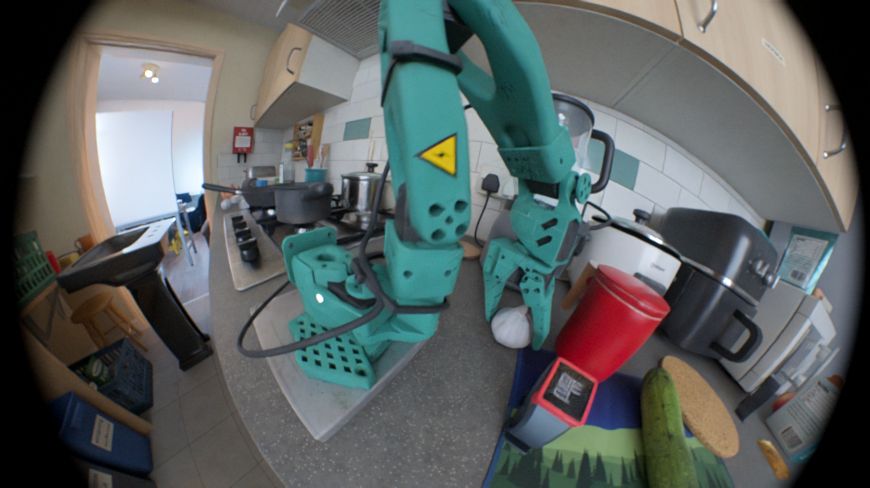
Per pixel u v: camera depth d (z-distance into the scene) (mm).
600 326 99
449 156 52
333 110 659
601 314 101
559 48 157
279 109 547
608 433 55
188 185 1125
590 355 101
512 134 100
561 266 139
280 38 334
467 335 178
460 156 54
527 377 128
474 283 288
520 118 75
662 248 128
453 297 242
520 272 136
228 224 264
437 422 87
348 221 457
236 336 86
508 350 162
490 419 91
